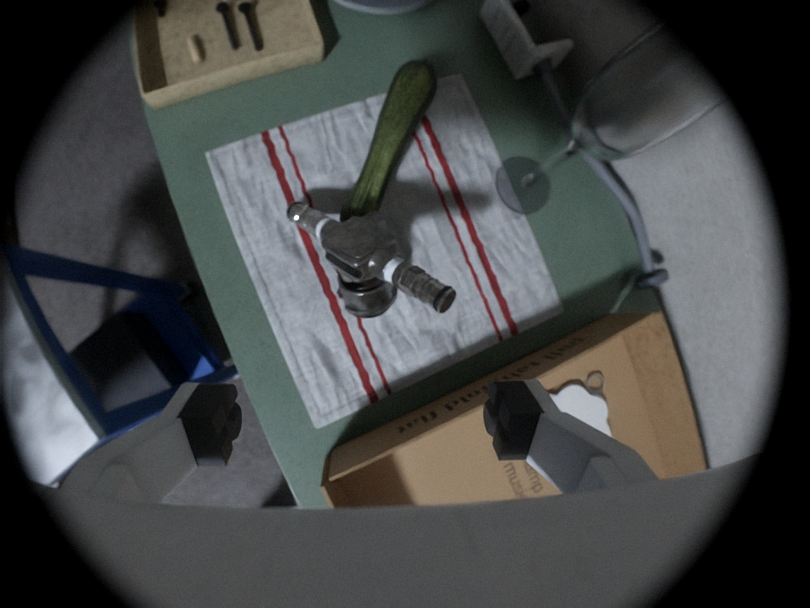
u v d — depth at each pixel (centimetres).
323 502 30.0
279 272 30.2
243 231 29.9
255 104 30.5
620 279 34.3
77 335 94.3
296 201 28.8
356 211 27.9
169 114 29.5
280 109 30.8
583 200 34.1
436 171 32.2
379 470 30.4
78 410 34.2
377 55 32.1
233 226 29.9
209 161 29.8
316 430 30.2
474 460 31.5
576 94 36.3
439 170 32.3
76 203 95.4
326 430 30.3
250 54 30.3
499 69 33.6
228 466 98.6
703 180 26.8
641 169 32.7
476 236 32.5
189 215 29.5
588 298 33.8
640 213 35.1
